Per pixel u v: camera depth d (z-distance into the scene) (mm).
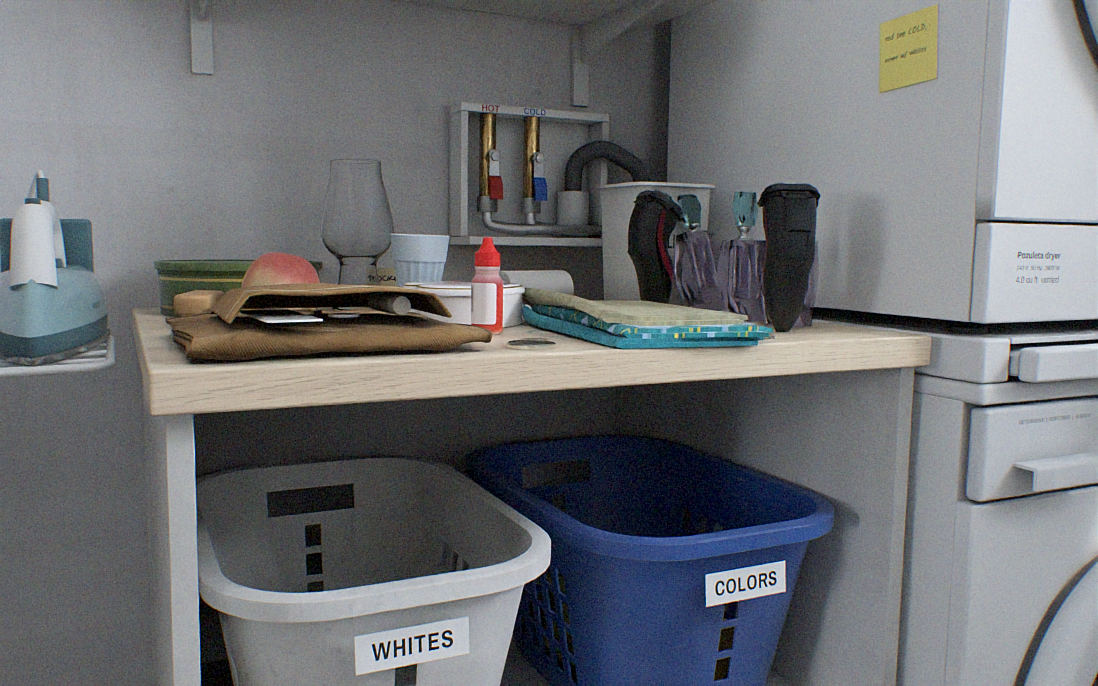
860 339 870
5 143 1064
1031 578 946
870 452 966
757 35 1170
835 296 1058
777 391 1099
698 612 900
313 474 1134
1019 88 863
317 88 1211
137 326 908
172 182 1146
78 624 1151
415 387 680
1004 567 925
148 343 754
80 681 1159
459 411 1346
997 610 927
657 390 1343
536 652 1095
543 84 1351
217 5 1147
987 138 868
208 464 1200
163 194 1143
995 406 904
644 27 1365
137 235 1135
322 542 1134
